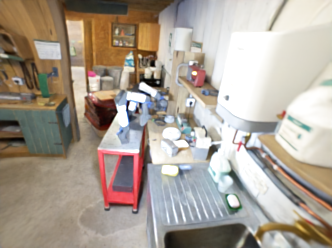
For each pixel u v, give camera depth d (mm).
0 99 2189
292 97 720
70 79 2489
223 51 1409
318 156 545
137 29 5401
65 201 1895
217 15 1490
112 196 1788
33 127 2216
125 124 1520
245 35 702
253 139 1040
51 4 2034
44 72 2365
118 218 1793
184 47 2269
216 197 1068
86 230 1633
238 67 764
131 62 5609
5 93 2208
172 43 2345
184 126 1756
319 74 685
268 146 661
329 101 548
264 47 627
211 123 1627
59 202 1874
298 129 575
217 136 1505
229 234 947
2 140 2608
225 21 1356
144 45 5199
